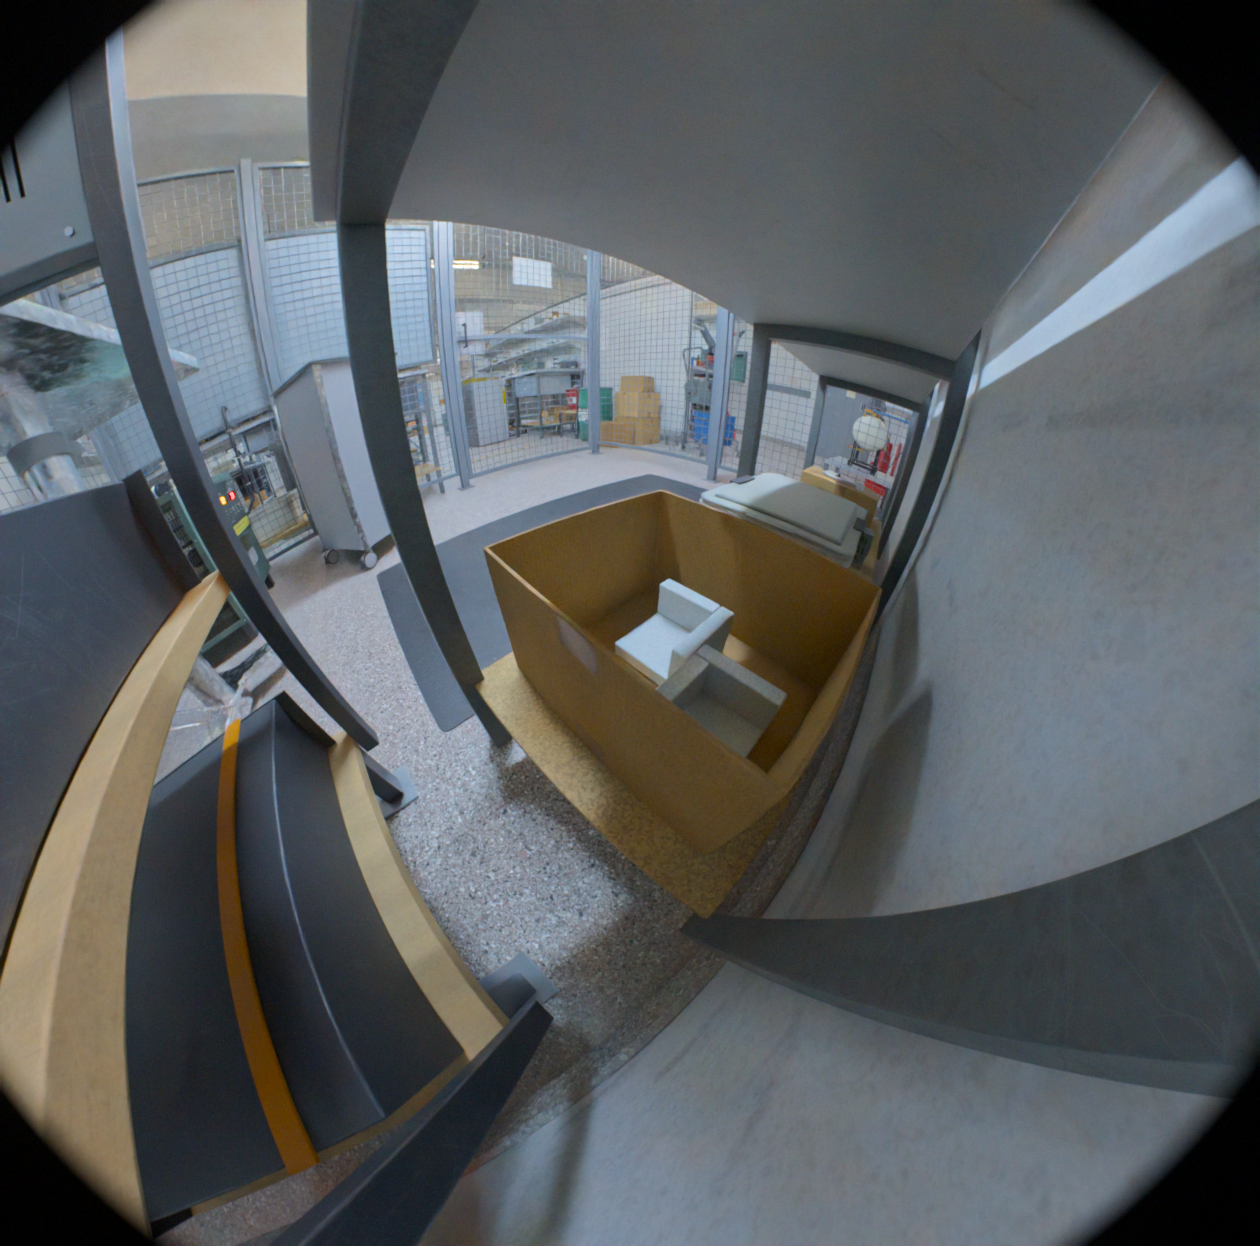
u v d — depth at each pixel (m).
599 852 0.401
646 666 0.426
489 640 0.746
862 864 0.170
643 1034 0.149
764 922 0.150
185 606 0.105
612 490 1.623
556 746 0.362
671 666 0.385
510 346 3.768
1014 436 0.142
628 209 0.144
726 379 1.409
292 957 0.064
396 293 0.801
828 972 0.062
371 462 0.203
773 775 0.246
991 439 0.202
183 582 0.116
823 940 0.083
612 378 2.999
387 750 0.497
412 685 0.630
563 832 0.424
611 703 0.240
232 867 0.087
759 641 0.465
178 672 0.073
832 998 0.052
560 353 3.214
